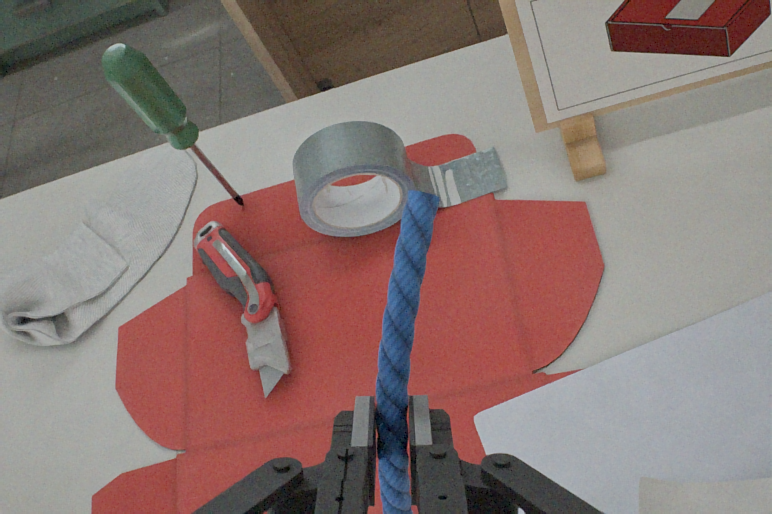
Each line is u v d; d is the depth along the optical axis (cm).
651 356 51.7
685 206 56.2
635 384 51.2
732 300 52.0
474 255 59.3
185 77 193.7
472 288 58.1
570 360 53.6
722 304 52.1
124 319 67.2
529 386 53.4
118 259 69.8
